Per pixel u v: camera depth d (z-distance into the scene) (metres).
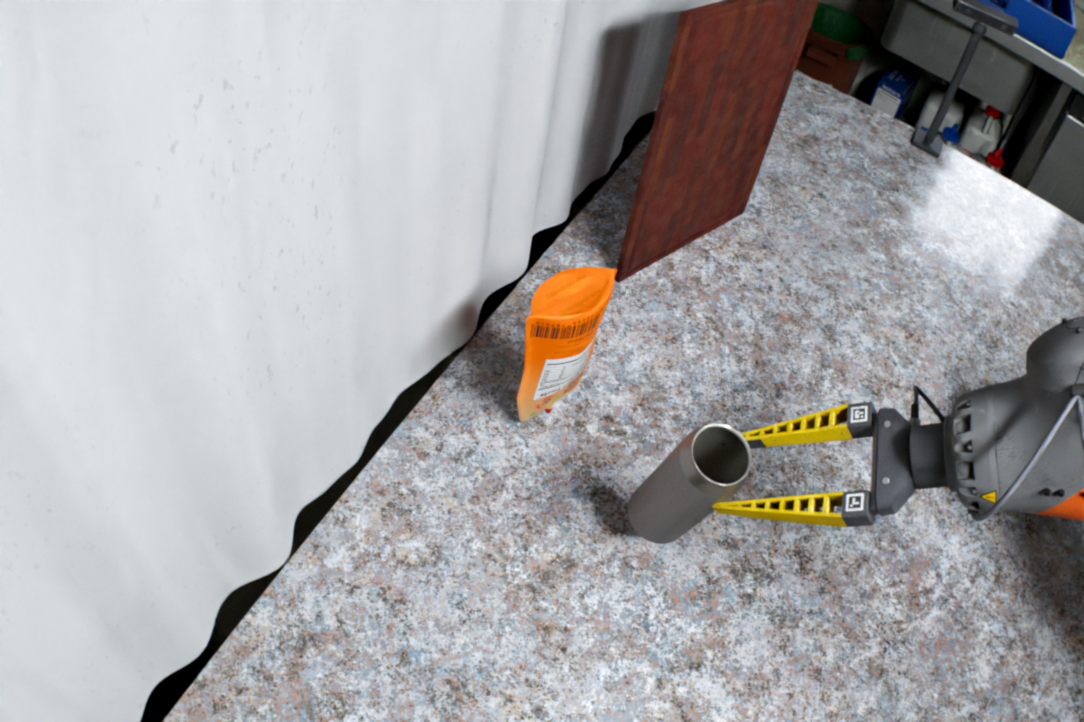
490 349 1.039
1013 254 1.309
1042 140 1.885
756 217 1.256
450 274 0.916
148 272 0.475
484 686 0.786
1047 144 1.922
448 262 0.897
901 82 2.396
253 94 0.484
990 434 0.571
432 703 0.768
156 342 0.518
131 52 0.371
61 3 0.317
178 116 0.429
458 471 0.931
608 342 1.068
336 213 0.648
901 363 1.111
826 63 2.252
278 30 0.467
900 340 1.138
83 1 0.326
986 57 1.884
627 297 1.119
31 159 0.355
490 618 0.831
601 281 0.849
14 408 0.404
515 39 0.794
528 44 0.815
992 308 1.212
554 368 0.882
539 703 0.781
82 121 0.371
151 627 0.660
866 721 0.795
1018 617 0.883
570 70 0.968
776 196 1.296
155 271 0.479
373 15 0.568
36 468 0.444
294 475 0.822
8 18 0.297
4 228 0.348
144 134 0.411
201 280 0.521
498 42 0.739
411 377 0.984
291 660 0.774
